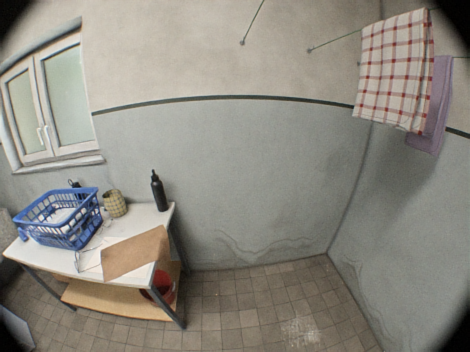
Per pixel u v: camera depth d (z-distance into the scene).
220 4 0.562
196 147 0.907
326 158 1.021
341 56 0.713
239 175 1.017
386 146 0.833
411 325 0.474
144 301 0.930
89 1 0.423
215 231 1.219
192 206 1.091
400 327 0.543
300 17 0.608
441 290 0.378
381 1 0.500
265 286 1.290
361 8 0.551
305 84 0.790
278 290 1.244
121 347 0.728
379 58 0.322
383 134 0.845
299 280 1.312
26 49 0.447
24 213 0.539
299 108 0.854
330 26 0.627
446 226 0.431
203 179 1.005
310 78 0.775
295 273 1.385
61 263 0.527
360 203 1.111
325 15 0.596
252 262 1.464
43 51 0.534
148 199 1.033
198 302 1.158
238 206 1.127
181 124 0.838
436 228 0.488
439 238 0.462
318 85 0.795
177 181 0.993
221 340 0.884
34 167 0.822
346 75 0.767
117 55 0.615
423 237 0.561
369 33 0.317
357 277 1.063
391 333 0.588
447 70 0.255
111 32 0.548
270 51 0.699
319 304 1.074
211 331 0.944
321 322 0.933
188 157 0.930
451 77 0.259
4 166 0.722
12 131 0.705
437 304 0.371
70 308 0.820
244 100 0.813
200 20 0.596
